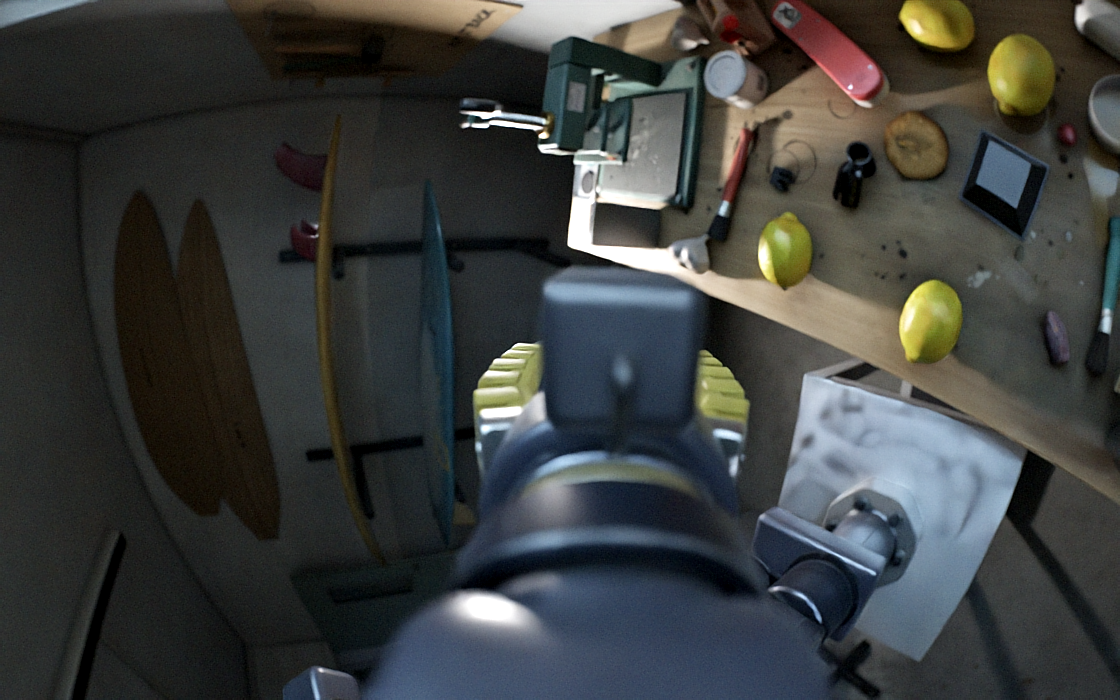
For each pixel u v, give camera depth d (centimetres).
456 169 175.1
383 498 215.1
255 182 128.2
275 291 150.7
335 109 135.1
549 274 220.0
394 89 137.1
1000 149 21.1
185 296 123.9
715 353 180.8
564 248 218.7
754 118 52.8
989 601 67.0
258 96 106.7
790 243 45.8
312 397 176.1
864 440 48.7
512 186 191.8
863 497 44.4
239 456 160.0
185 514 146.8
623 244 72.3
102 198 82.4
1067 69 12.1
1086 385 17.7
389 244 170.0
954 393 33.2
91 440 86.8
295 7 47.5
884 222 39.2
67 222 68.8
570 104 59.2
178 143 98.7
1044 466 58.8
